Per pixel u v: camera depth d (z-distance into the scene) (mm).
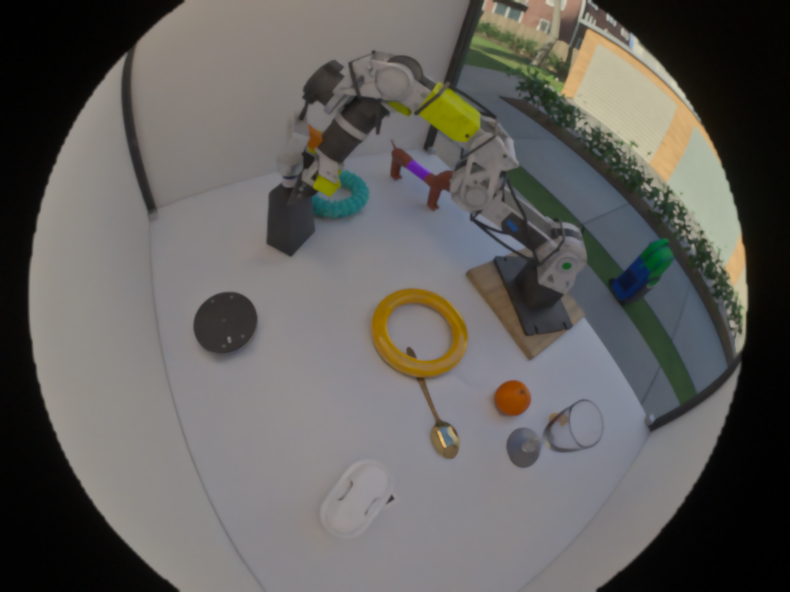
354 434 410
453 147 2385
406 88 329
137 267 394
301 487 354
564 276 495
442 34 561
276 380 430
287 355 455
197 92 424
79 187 185
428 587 293
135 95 333
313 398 428
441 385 476
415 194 730
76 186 176
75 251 178
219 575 181
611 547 236
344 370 461
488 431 445
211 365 418
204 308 435
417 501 370
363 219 646
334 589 275
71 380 127
